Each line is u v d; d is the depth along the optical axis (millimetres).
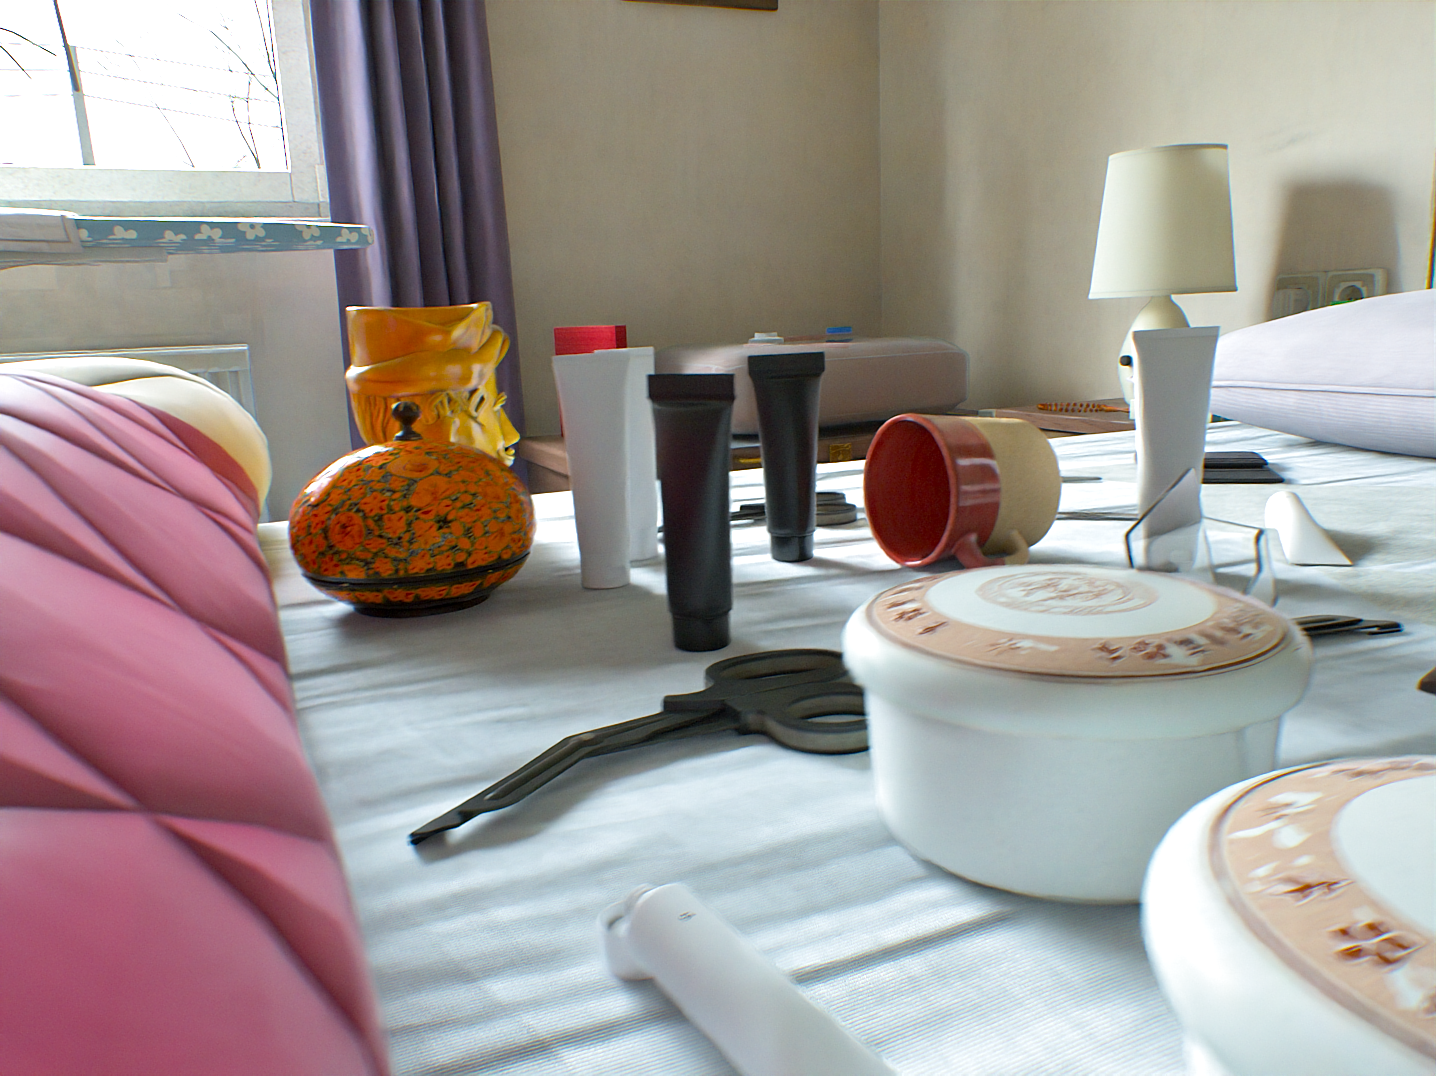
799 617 560
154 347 2119
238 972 157
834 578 638
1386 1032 134
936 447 691
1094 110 2024
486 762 394
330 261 2216
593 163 2391
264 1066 143
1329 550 630
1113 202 1633
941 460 699
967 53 2327
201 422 735
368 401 704
